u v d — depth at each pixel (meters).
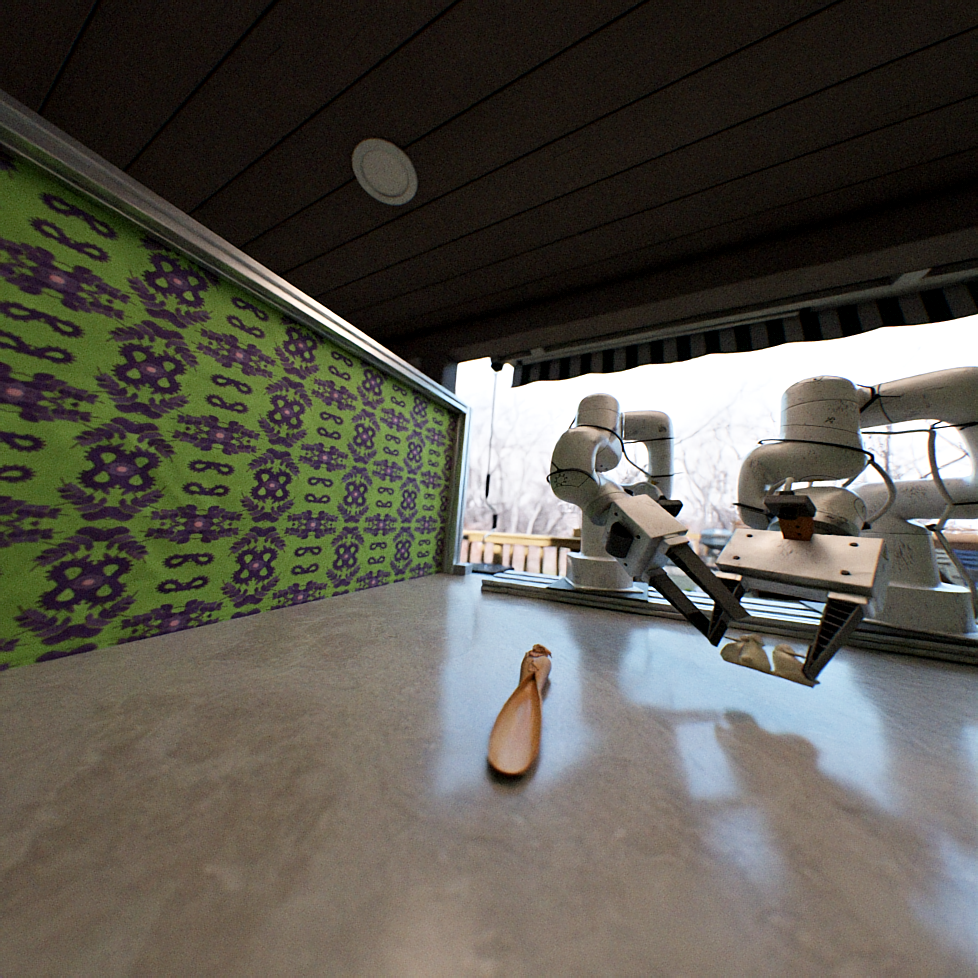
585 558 0.641
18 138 0.281
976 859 0.155
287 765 0.195
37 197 0.309
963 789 0.198
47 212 0.315
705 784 0.194
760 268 0.993
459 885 0.135
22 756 0.193
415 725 0.237
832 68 0.630
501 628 0.456
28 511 0.302
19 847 0.143
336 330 0.561
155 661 0.318
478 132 0.759
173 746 0.206
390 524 0.725
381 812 0.167
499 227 1.004
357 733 0.226
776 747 0.230
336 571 0.598
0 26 0.621
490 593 0.668
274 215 0.995
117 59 0.660
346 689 0.282
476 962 0.112
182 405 0.404
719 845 0.157
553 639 0.422
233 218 1.011
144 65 0.667
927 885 0.143
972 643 0.392
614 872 0.143
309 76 0.674
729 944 0.120
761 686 0.319
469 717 0.249
